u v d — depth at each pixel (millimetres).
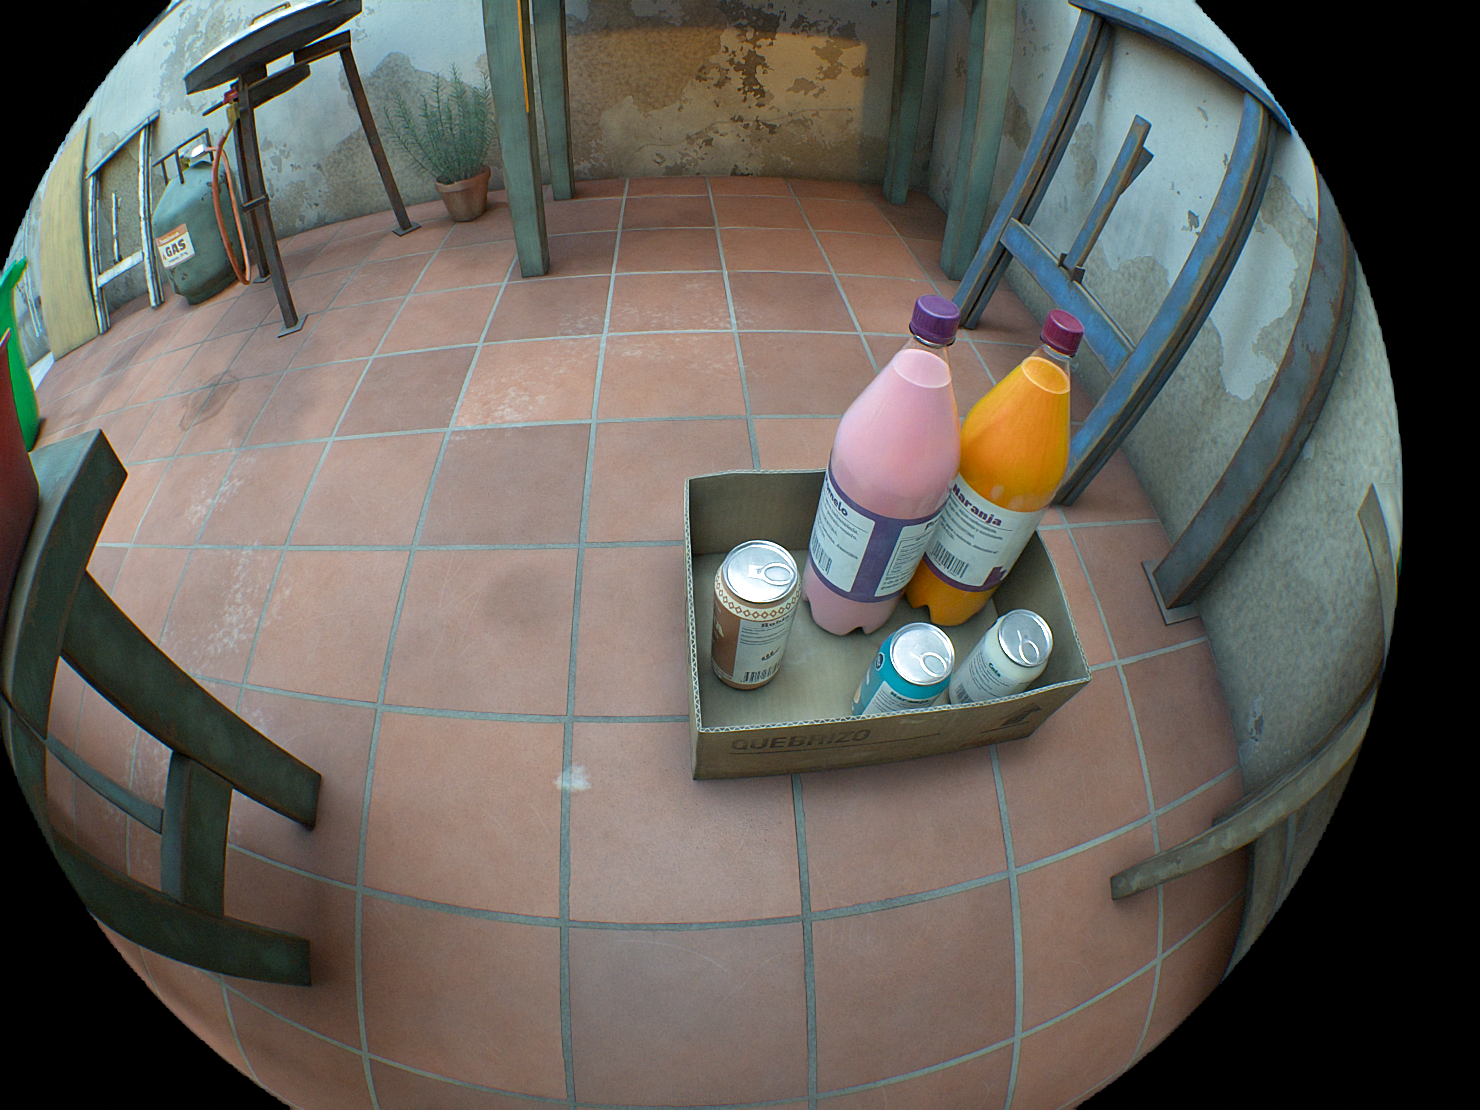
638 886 442
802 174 1410
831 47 1117
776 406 819
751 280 1041
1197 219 486
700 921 420
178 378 965
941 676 435
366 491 731
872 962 383
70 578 129
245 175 974
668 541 677
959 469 471
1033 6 645
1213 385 537
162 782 438
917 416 393
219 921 250
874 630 582
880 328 948
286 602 619
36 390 1156
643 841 470
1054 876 408
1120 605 599
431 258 1161
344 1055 276
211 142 1067
